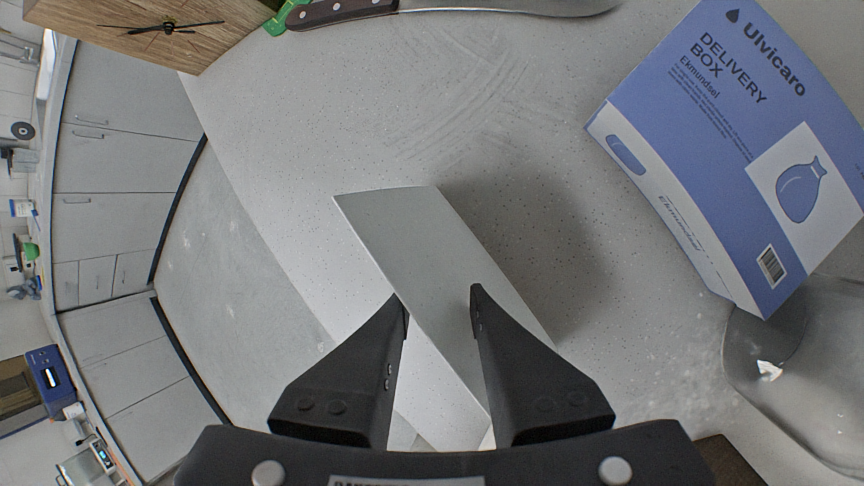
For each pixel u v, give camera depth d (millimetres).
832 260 118
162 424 1350
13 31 500
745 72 85
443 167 201
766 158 89
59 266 980
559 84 170
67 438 1026
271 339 1491
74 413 987
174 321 1881
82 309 1288
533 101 177
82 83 609
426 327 111
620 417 189
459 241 174
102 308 1425
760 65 82
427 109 197
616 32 149
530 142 183
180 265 1712
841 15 69
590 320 188
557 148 178
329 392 61
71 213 890
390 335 90
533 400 58
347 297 237
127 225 1272
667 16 134
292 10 193
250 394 1671
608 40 152
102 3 118
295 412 54
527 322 181
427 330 110
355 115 213
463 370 112
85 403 1035
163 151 1169
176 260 1725
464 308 136
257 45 231
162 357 1652
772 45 77
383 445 64
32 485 764
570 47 162
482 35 177
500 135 187
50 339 1248
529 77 174
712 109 95
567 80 167
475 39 179
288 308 1409
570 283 189
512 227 195
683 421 172
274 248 253
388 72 200
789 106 80
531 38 168
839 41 77
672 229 157
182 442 1384
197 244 1599
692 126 101
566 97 170
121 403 1201
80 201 900
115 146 898
